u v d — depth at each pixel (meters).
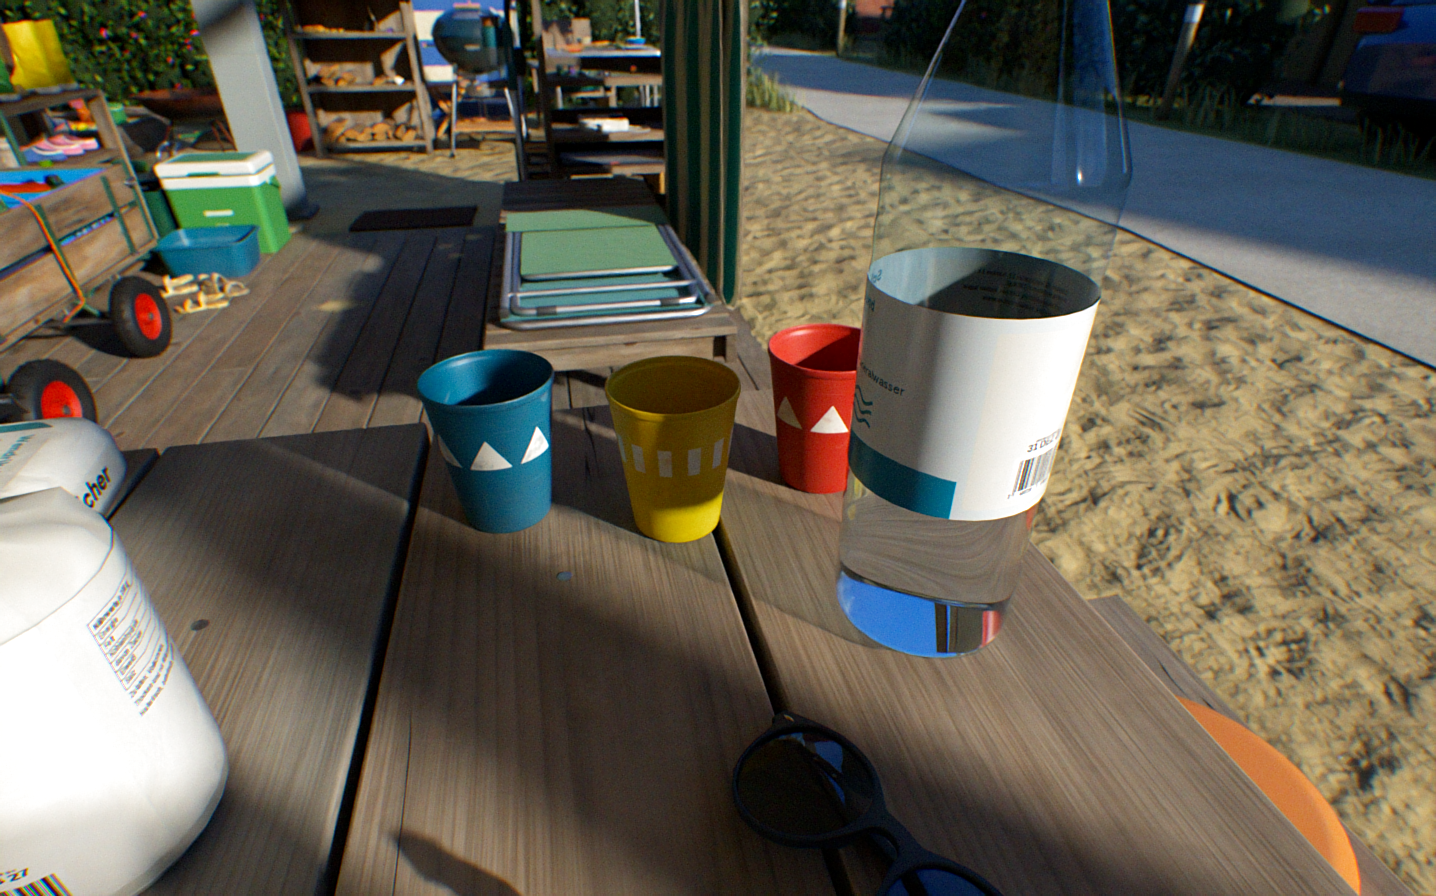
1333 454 1.953
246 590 0.400
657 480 0.405
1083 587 1.520
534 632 0.374
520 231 2.363
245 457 0.516
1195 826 0.287
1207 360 2.459
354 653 0.362
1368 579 1.539
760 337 2.614
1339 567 1.570
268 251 3.456
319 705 0.336
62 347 2.536
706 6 2.098
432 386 0.425
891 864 0.269
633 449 0.400
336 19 5.332
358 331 2.660
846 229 3.825
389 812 0.292
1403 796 1.121
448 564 0.419
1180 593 1.506
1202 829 0.286
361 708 0.338
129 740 0.244
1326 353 2.511
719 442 0.402
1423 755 1.182
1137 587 1.523
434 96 5.946
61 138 2.968
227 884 0.268
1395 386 2.297
